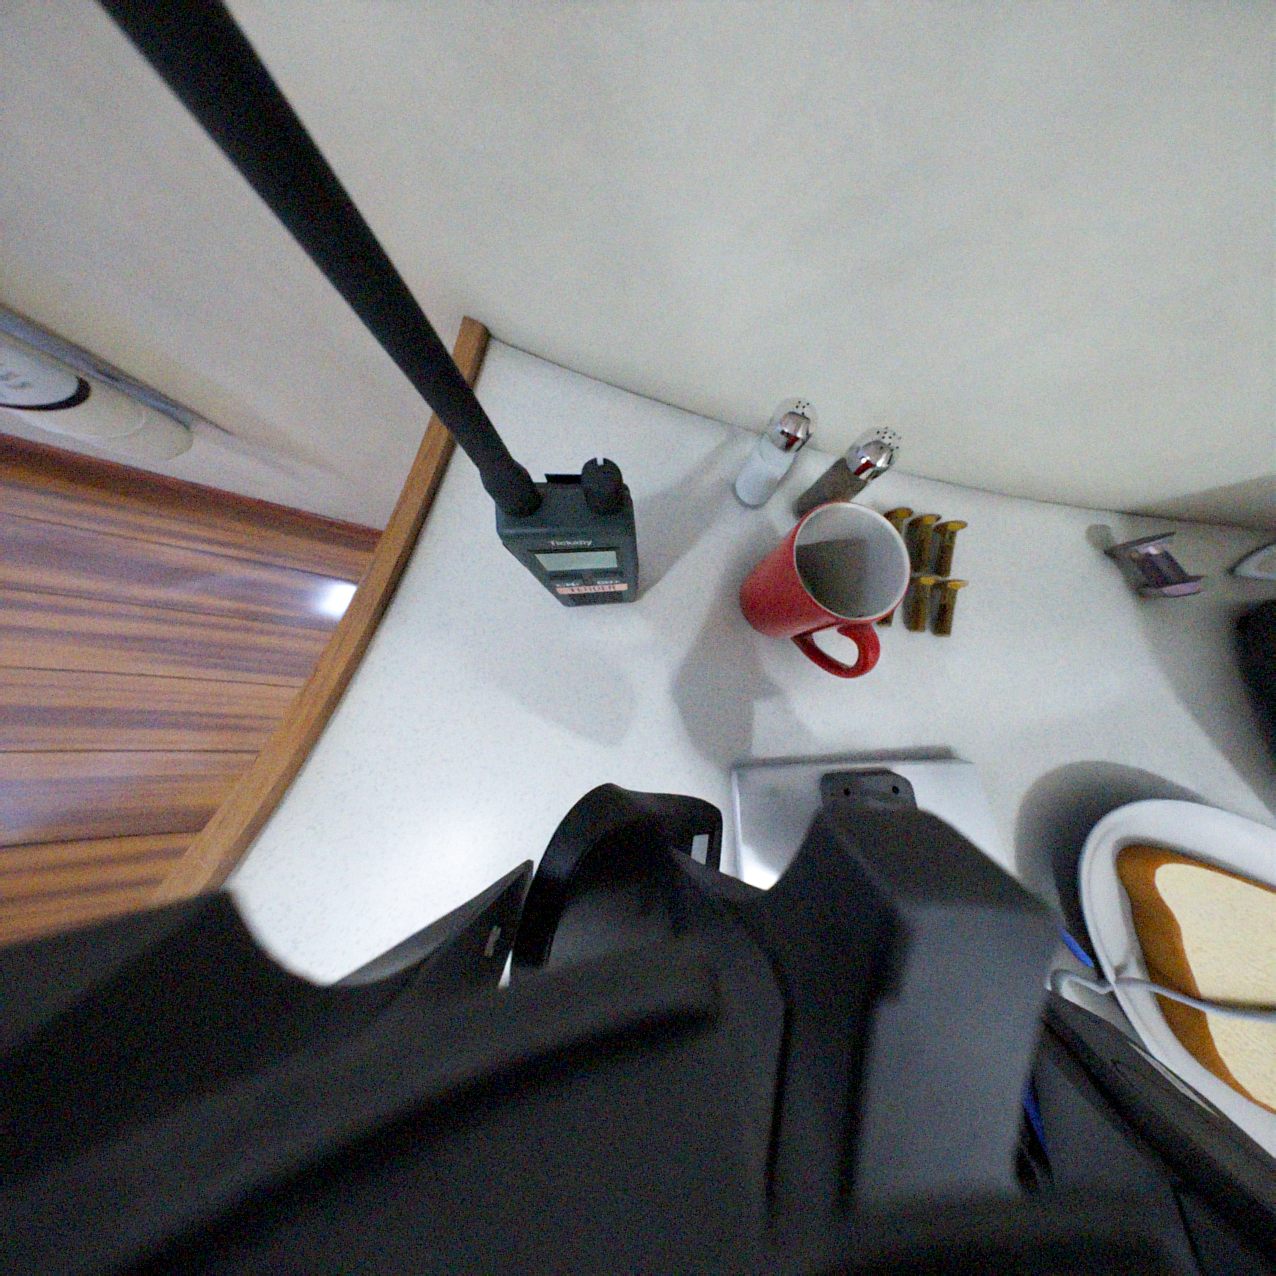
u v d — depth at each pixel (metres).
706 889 0.076
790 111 0.163
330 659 0.206
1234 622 0.333
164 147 0.247
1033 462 0.299
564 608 0.242
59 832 0.755
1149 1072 0.141
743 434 0.300
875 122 0.163
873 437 0.211
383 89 0.191
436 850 0.202
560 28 0.162
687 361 0.255
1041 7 0.148
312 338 0.334
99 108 0.245
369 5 0.176
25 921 0.735
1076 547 0.331
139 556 0.846
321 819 0.198
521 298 0.244
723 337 0.236
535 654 0.232
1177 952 0.247
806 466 0.305
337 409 0.422
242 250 0.283
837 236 0.188
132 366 0.463
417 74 0.183
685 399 0.286
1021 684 0.294
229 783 0.787
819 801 0.233
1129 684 0.308
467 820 0.207
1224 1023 0.242
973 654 0.293
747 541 0.279
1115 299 0.207
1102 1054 0.135
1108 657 0.311
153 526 0.861
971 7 0.147
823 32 0.151
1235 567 0.343
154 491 0.875
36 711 0.782
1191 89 0.161
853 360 0.236
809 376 0.250
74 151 0.270
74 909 0.741
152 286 0.343
